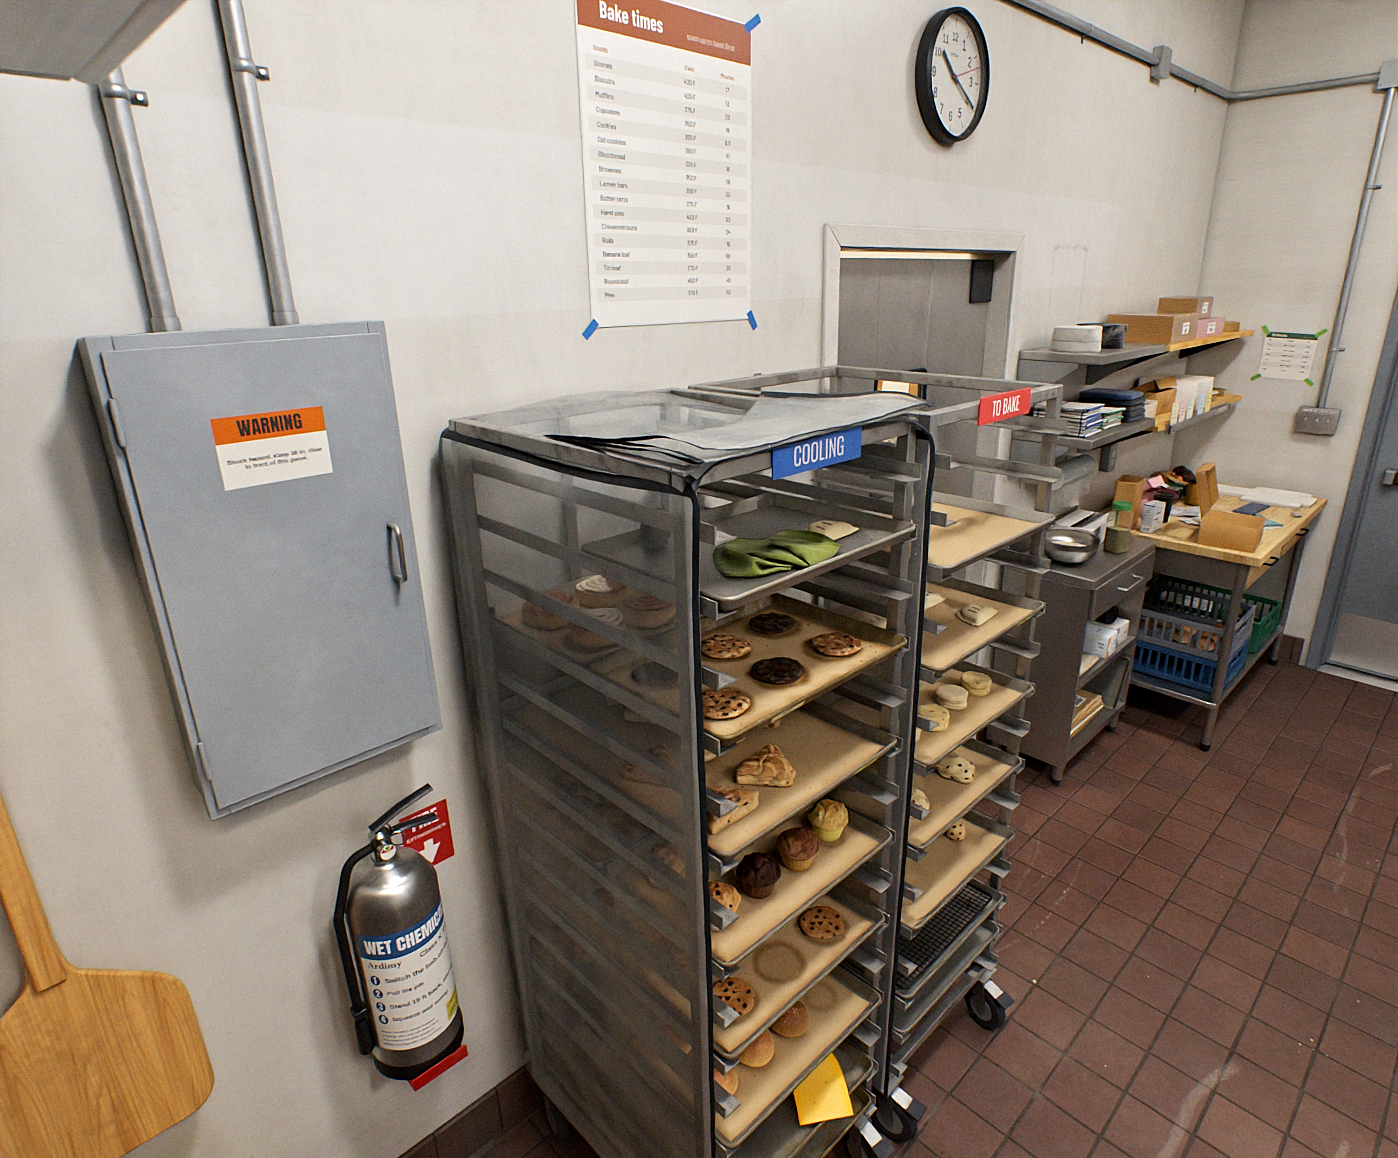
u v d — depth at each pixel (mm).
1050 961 2452
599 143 1565
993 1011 2190
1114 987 2355
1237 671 3665
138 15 279
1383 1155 1894
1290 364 3959
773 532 1403
